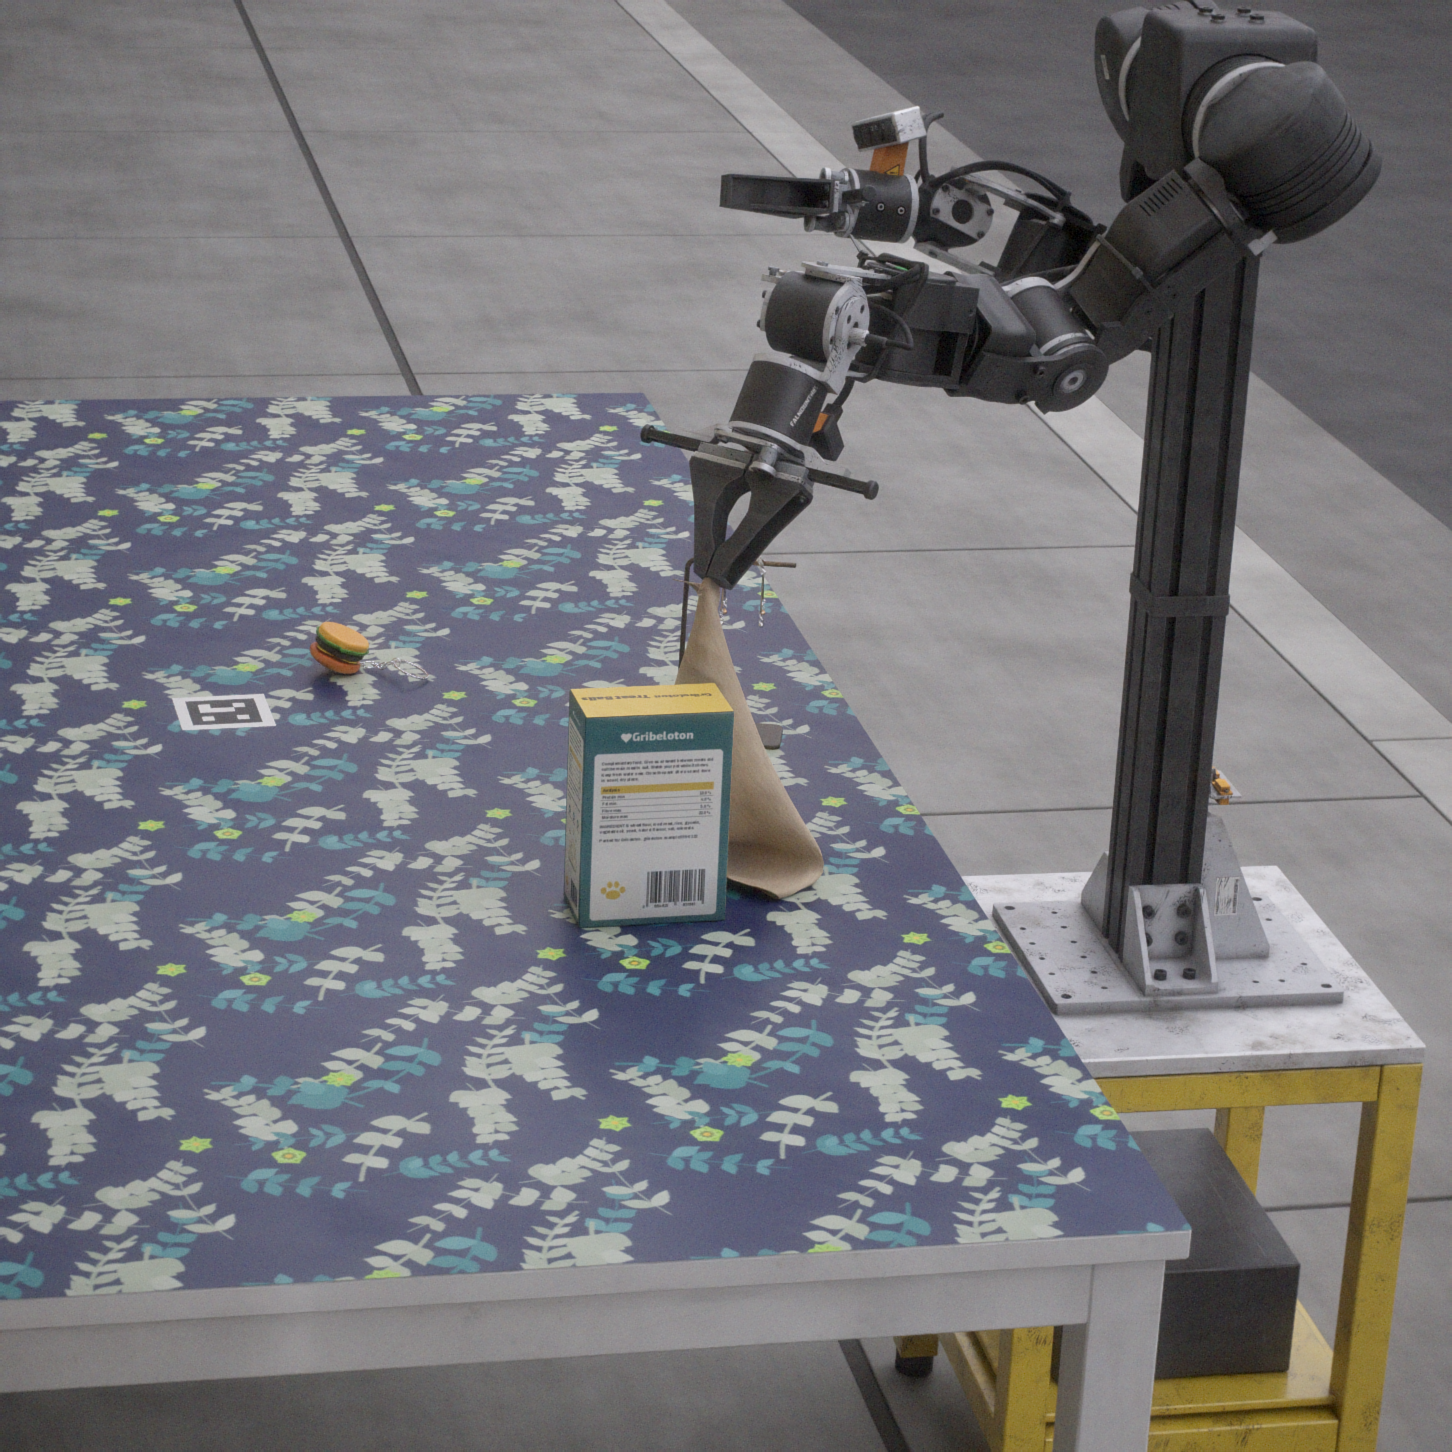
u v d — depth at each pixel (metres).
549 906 2.460
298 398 3.615
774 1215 2.063
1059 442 6.145
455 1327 2.009
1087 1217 2.076
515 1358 2.023
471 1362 2.018
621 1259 2.008
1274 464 6.081
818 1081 2.226
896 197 2.939
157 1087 2.181
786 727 2.802
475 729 2.769
